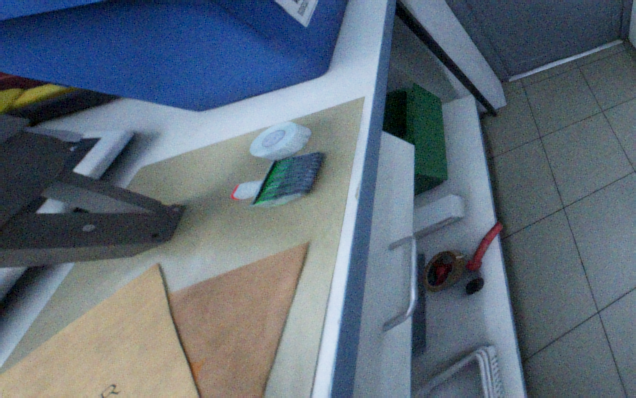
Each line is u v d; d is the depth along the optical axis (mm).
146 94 336
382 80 443
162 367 218
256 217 294
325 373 217
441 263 729
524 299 864
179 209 296
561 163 1164
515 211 1039
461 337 644
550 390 736
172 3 277
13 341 232
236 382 213
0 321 241
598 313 839
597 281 892
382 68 456
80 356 223
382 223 339
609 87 1442
